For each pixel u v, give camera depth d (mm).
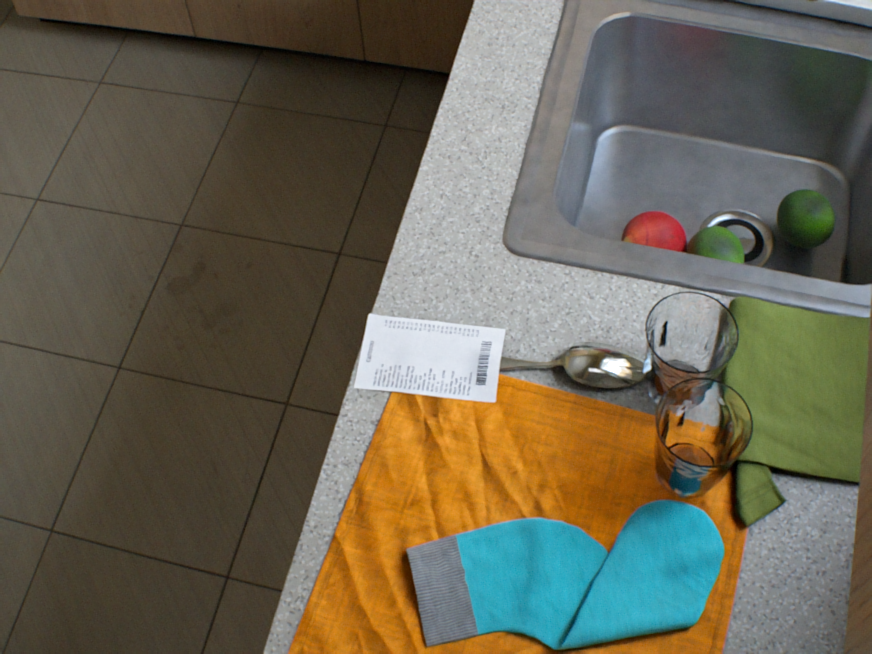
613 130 1366
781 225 1229
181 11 2328
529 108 1165
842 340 1001
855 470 936
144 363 2072
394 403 994
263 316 2115
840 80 1228
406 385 1002
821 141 1309
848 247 1262
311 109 2375
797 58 1220
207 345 2087
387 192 2253
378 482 957
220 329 2104
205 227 2226
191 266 2179
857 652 289
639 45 1265
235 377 2051
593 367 986
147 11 2352
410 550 919
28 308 2144
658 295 1043
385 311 1045
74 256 2203
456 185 1117
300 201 2250
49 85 2448
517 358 1015
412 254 1076
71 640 1806
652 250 1066
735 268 1053
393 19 2208
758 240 1277
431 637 884
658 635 881
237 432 1993
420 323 1035
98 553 1884
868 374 345
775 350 991
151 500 1931
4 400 2042
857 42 1200
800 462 940
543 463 961
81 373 2066
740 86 1275
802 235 1207
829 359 994
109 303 2143
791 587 896
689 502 937
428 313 1042
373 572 916
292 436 1986
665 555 911
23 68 2481
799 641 873
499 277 1060
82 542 1895
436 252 1076
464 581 907
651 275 1050
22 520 1918
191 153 2327
